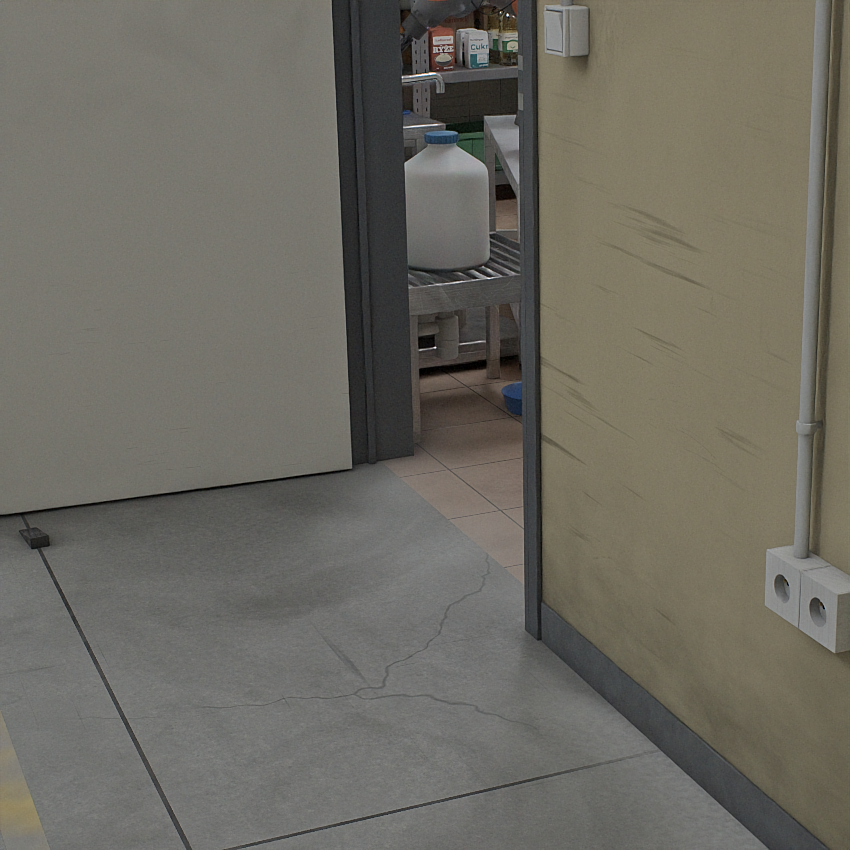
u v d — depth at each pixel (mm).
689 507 2625
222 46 3755
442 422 4477
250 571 3578
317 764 2810
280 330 3980
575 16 2694
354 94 3912
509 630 3271
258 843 2589
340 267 3980
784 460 2356
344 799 2703
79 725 2960
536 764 2789
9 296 3771
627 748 2830
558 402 3015
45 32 3636
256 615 3369
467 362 4935
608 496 2882
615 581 2902
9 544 3759
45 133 3695
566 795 2695
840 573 2252
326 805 2687
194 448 3999
